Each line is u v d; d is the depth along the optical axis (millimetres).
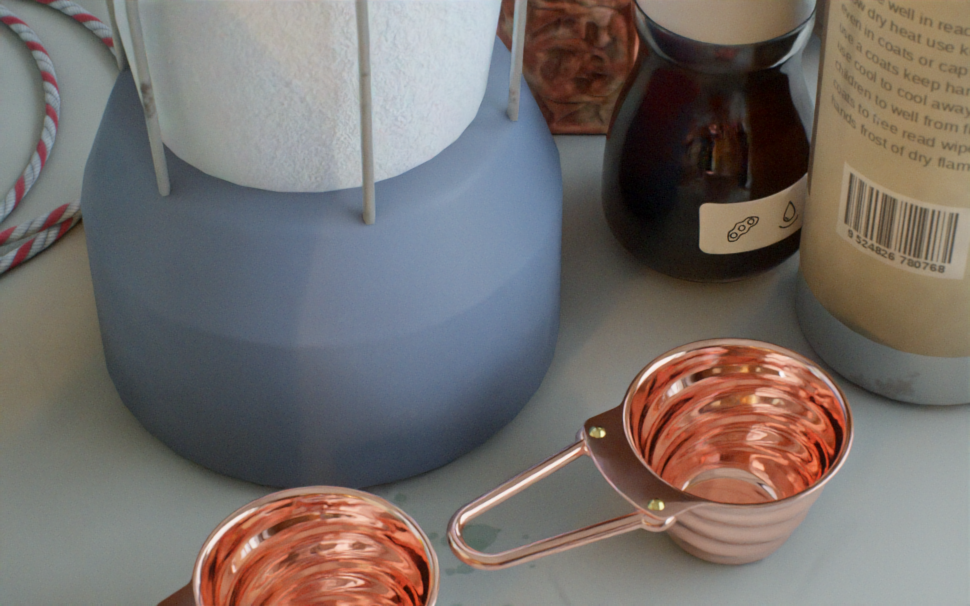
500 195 548
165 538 567
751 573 558
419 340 545
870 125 545
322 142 518
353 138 519
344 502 531
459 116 538
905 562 560
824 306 593
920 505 573
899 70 528
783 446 569
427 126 529
